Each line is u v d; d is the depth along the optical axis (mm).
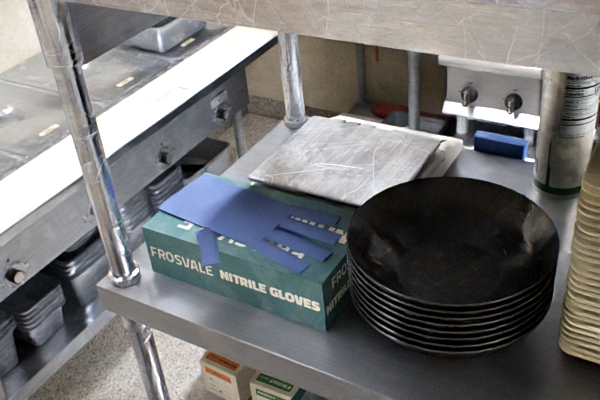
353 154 960
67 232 2264
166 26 2560
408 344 688
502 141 1030
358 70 3408
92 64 2610
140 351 942
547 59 456
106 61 2620
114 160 2119
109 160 2101
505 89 2206
